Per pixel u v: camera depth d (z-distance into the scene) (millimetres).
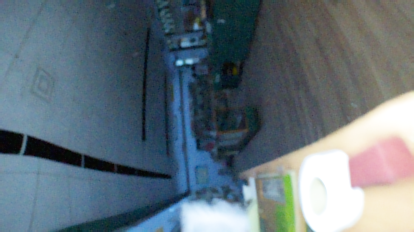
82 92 2841
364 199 214
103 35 3612
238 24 3309
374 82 905
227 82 5492
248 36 3652
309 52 1766
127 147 4699
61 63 2186
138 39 6278
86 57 2956
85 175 2620
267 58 3101
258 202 829
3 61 1295
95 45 3281
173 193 9647
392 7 700
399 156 144
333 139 322
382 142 152
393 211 168
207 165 10367
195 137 10527
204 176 10160
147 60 7160
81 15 2588
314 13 1469
